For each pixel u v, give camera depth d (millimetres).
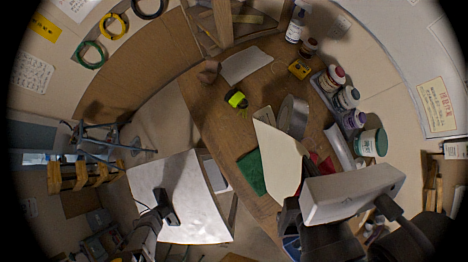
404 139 148
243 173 343
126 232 910
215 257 897
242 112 384
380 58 157
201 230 303
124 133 1291
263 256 885
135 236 98
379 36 116
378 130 226
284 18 392
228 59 432
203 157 981
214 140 376
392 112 187
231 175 353
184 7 569
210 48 834
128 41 528
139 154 1219
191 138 1239
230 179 350
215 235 298
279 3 373
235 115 390
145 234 116
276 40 458
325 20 262
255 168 347
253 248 930
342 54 305
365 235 209
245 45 453
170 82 1401
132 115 1337
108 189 1091
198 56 1300
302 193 60
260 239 963
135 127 1299
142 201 324
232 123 385
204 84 417
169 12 558
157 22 576
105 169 782
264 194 336
